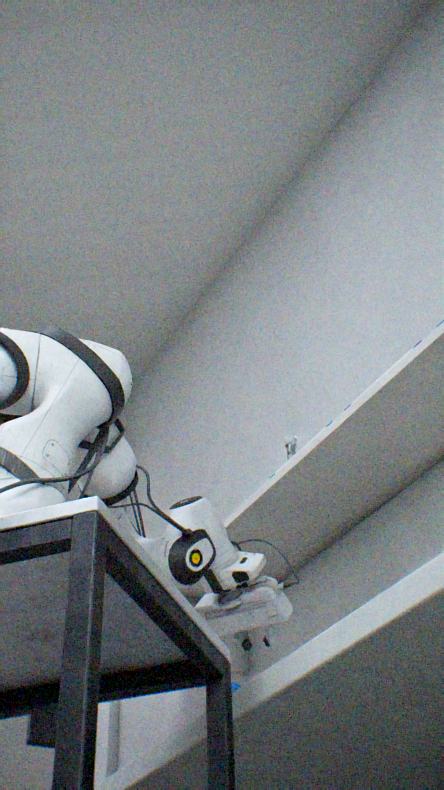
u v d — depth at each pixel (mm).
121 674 1194
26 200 2819
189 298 3163
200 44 2435
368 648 1004
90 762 765
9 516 915
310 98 2568
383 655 1019
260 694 1127
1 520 915
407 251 2140
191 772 1314
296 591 2150
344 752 1264
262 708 1133
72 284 3098
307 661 1061
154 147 2680
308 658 1061
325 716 1159
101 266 3037
